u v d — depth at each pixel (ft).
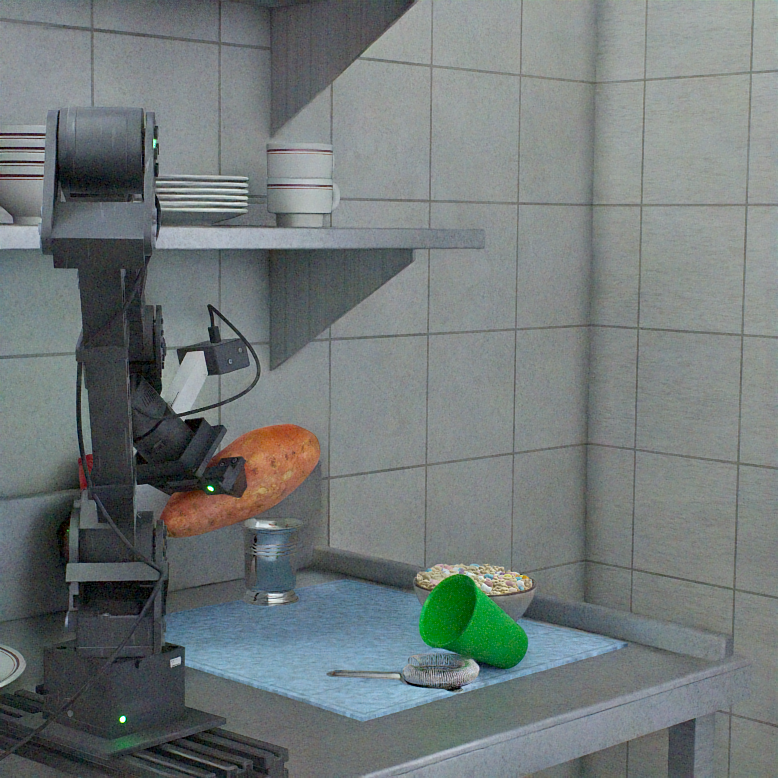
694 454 8.639
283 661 5.972
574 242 8.934
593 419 9.108
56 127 4.191
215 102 7.167
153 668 4.811
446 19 8.117
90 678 4.754
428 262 8.162
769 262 8.243
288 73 7.280
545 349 8.836
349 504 7.916
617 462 9.007
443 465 8.352
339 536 7.886
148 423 5.616
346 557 7.499
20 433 6.617
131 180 4.228
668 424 8.747
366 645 6.211
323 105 7.602
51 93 6.594
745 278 8.349
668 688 5.700
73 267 4.130
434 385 8.261
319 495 7.686
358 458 7.933
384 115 7.876
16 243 5.309
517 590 6.270
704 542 8.628
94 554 4.828
